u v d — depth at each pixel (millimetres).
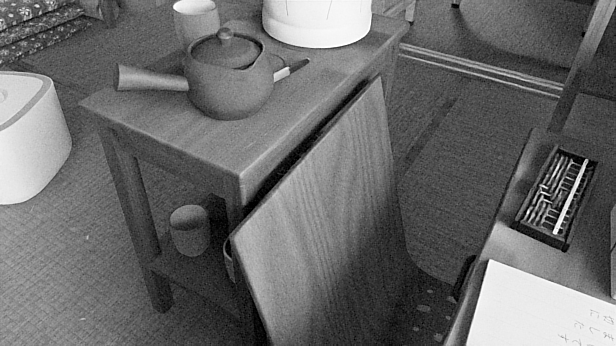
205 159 531
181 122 584
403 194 1162
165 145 555
